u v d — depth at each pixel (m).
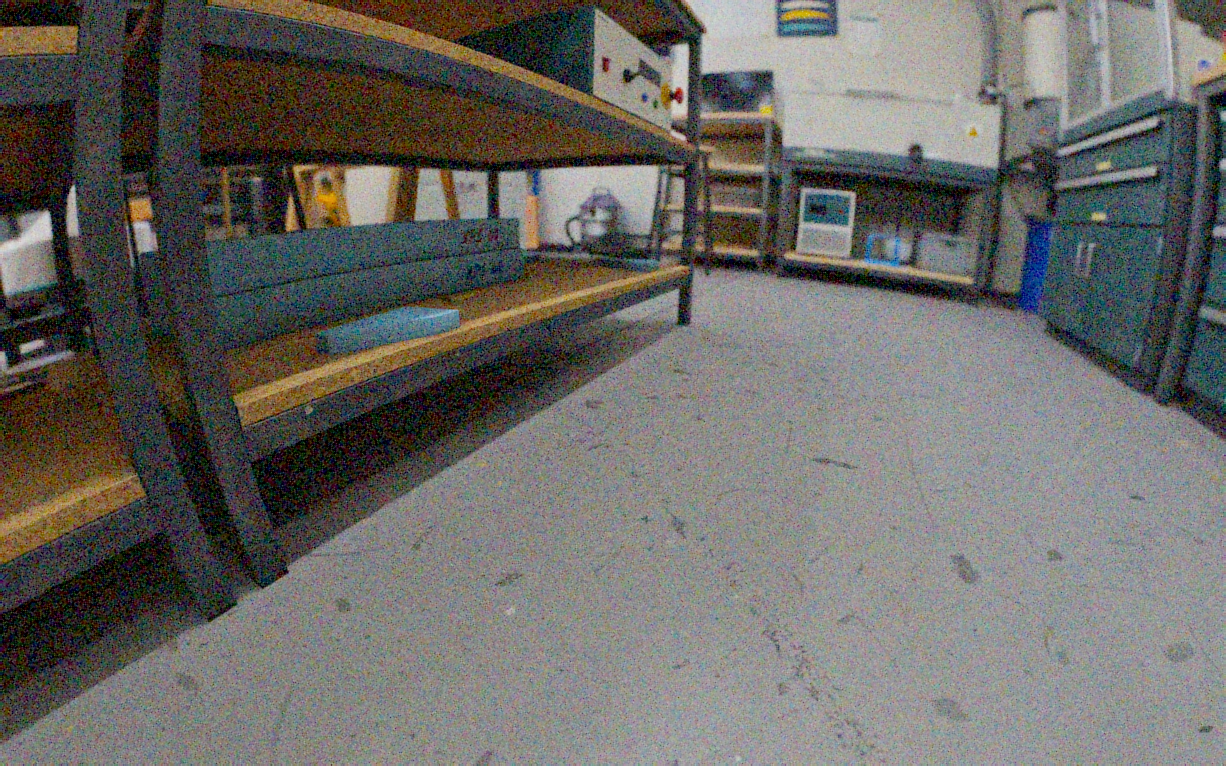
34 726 0.134
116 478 0.219
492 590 0.357
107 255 0.193
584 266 1.126
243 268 0.437
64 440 0.251
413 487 0.494
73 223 0.905
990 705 0.224
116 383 0.210
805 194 2.294
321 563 0.364
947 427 0.658
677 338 1.130
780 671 0.282
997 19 1.911
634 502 0.485
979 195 2.347
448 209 1.443
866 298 1.919
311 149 0.836
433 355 0.477
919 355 1.061
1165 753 0.133
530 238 3.561
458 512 0.456
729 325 1.283
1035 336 1.398
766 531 0.436
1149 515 0.379
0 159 0.224
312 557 0.370
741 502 0.485
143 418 0.229
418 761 0.212
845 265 2.232
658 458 0.575
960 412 0.716
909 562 0.378
